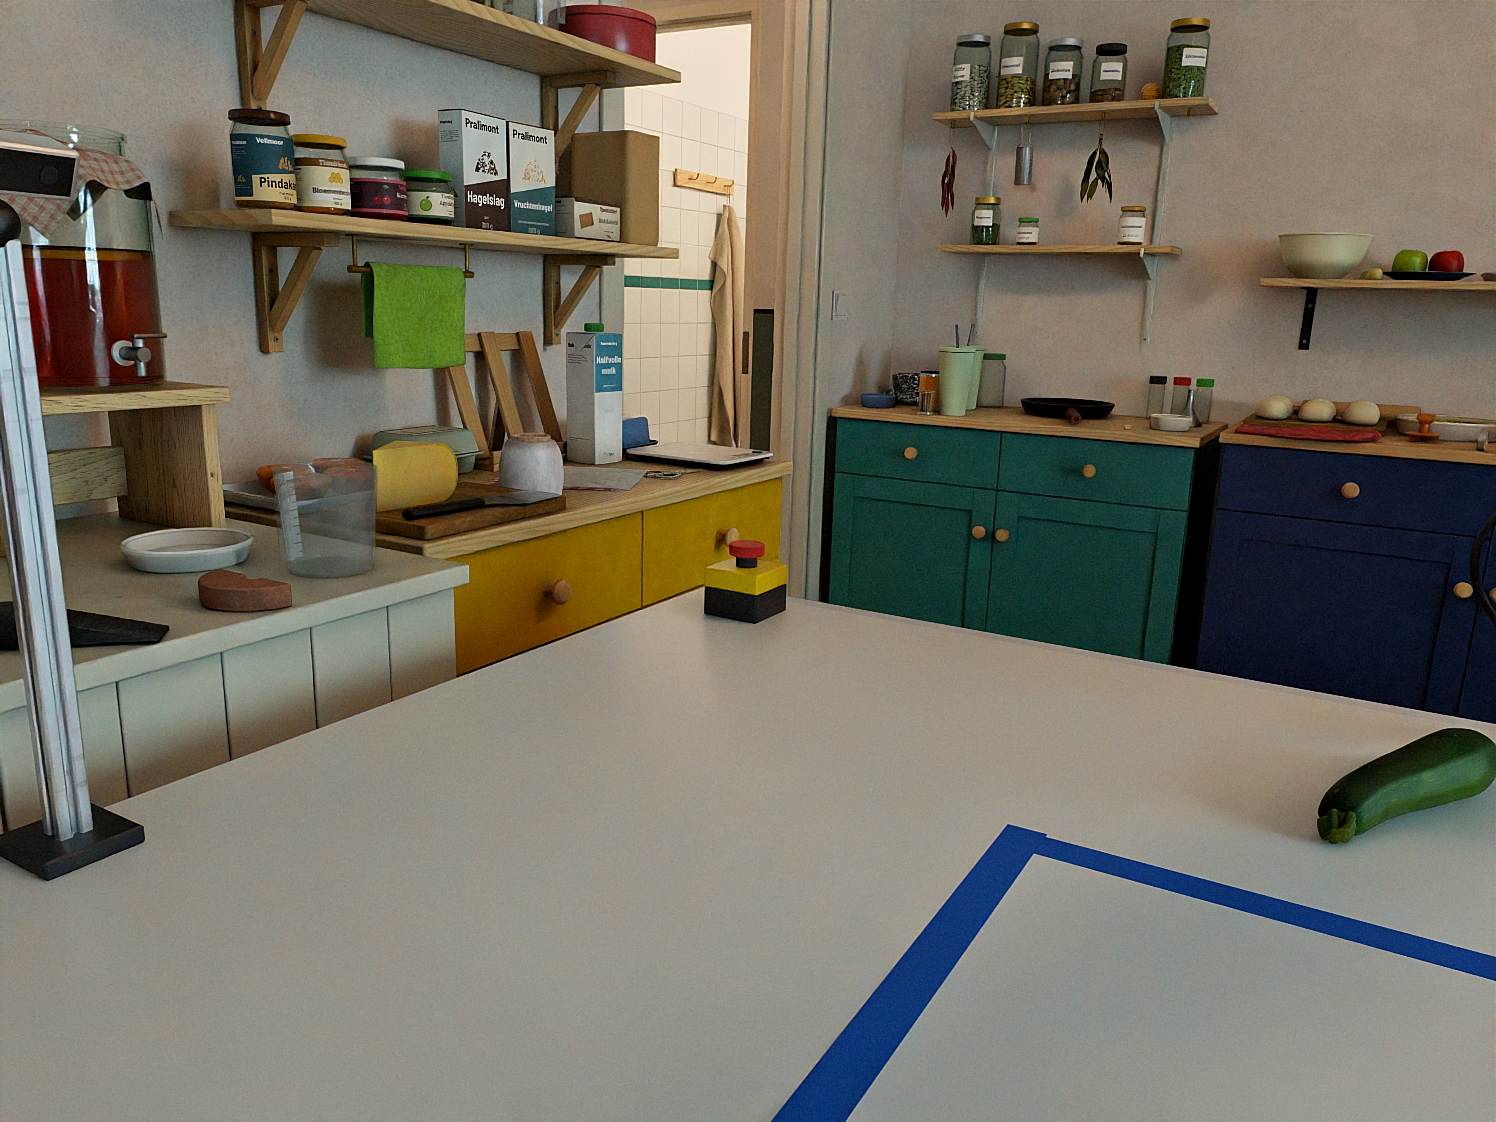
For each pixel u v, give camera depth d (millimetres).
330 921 613
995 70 3117
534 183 1765
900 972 581
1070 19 2993
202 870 662
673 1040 523
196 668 933
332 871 665
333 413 1669
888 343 3406
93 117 1312
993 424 2829
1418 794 759
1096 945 612
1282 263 2849
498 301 1935
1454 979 590
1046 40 3034
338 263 1638
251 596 978
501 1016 536
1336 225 2773
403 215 1517
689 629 1173
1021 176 2989
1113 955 603
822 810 764
